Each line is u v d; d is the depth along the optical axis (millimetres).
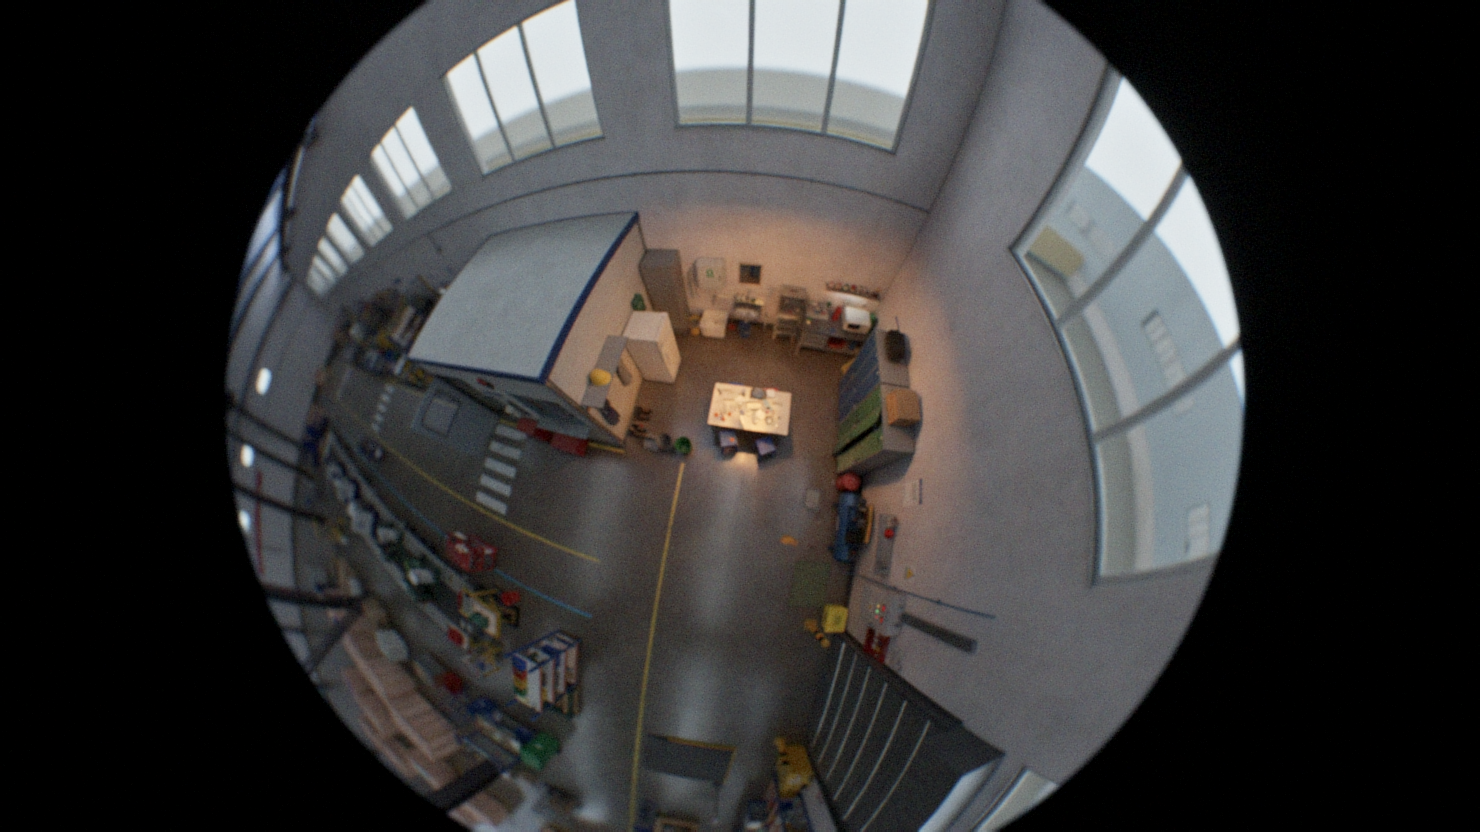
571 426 4052
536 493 4515
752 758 2388
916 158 2167
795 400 5305
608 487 4628
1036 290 1317
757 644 3563
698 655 3467
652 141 2566
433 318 2994
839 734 1934
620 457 4852
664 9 869
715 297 5347
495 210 3333
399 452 4601
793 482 4696
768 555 4206
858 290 4370
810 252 4009
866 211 3112
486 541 4019
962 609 1470
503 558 3925
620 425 4670
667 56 1486
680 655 3456
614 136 2454
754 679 3267
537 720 2353
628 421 4993
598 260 3178
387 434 4790
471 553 3193
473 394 4385
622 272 3788
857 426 4063
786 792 1556
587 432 4017
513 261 3352
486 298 3040
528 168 2702
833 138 2290
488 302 2999
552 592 3771
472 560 3357
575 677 2976
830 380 5479
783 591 3951
